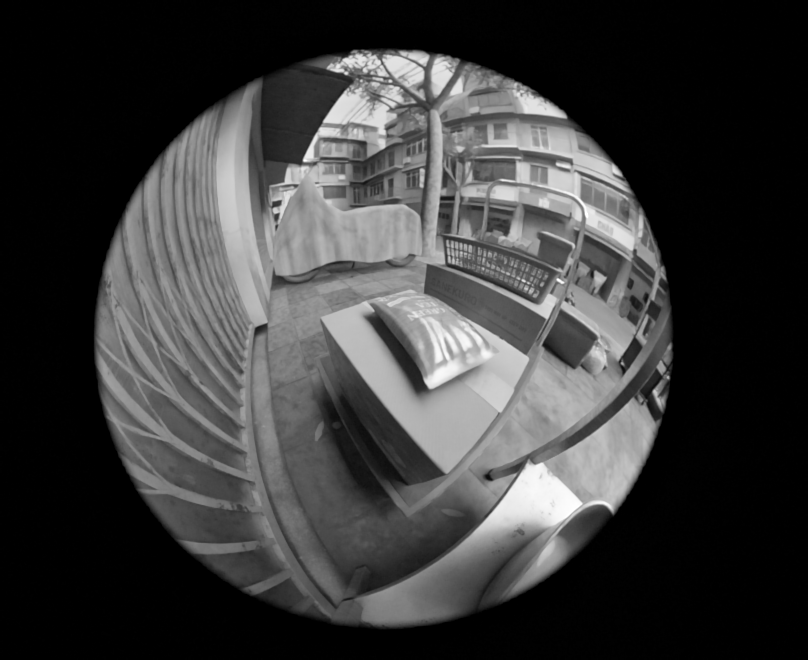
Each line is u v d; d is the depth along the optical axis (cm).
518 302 31.5
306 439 48.1
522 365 19.9
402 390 18.0
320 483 36.8
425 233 255.0
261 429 58.1
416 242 192.5
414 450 14.4
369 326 27.8
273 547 13.8
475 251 58.6
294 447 45.0
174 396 15.7
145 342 10.3
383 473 29.0
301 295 144.9
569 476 22.7
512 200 488.8
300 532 27.1
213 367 37.2
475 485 34.4
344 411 41.4
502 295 34.8
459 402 16.4
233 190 46.3
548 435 40.4
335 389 46.6
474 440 12.8
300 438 48.0
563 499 10.4
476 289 41.1
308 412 56.7
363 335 25.8
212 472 17.3
